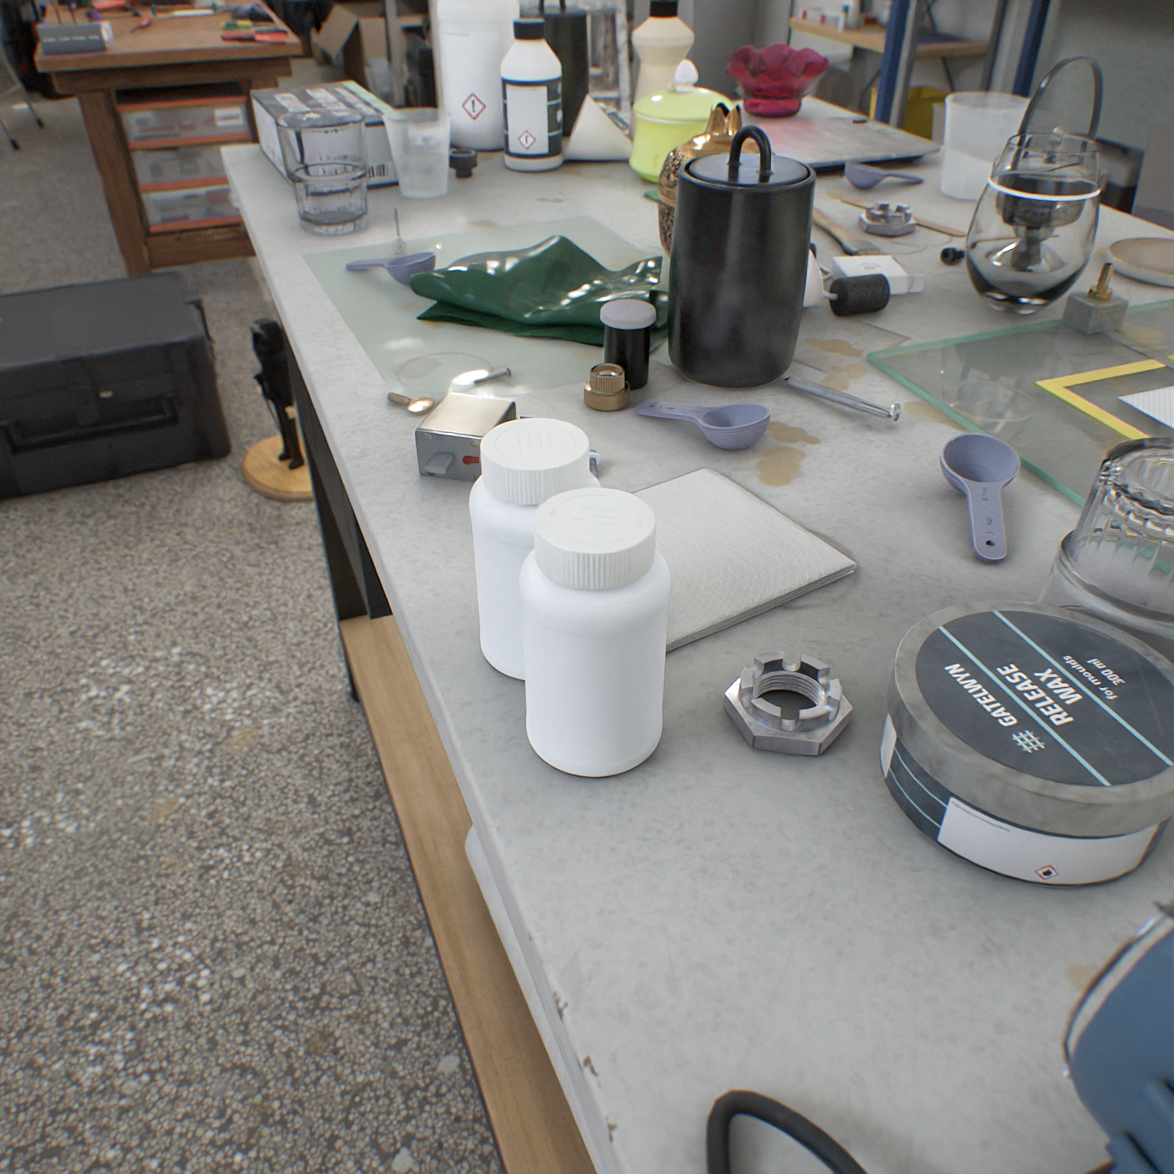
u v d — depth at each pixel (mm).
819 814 388
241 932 1339
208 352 2207
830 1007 324
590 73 3292
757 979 332
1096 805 329
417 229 960
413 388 685
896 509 562
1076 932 346
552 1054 944
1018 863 355
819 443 622
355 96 1131
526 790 398
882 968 335
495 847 378
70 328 2188
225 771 1568
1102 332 738
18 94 5632
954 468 581
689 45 1106
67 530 2111
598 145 1126
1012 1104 300
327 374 704
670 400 670
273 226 968
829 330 763
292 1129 1135
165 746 1612
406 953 1313
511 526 400
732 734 422
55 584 1960
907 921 350
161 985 1278
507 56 1068
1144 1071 213
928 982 331
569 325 758
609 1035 317
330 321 780
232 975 1288
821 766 408
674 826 384
